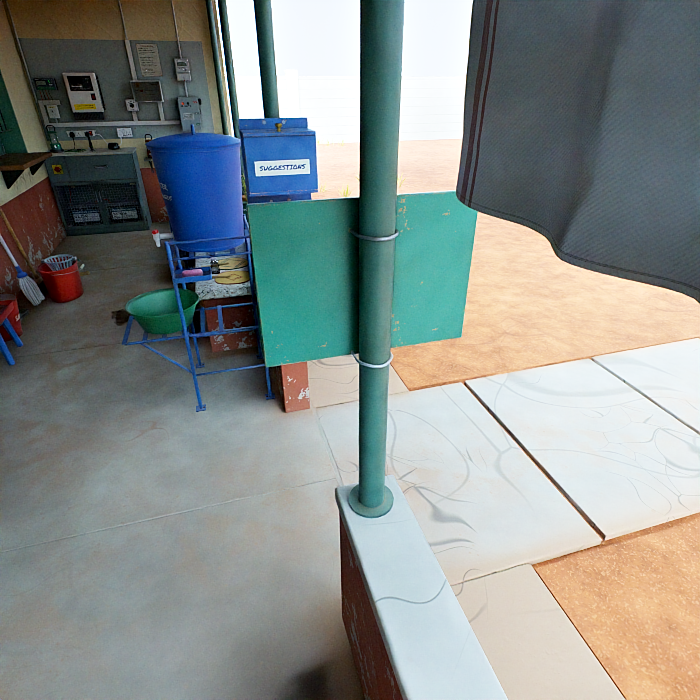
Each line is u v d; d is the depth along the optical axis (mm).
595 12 296
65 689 1285
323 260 824
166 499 1872
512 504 1845
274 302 836
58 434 2224
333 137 13072
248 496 1885
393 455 2091
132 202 5240
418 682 781
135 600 1506
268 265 799
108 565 1616
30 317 3347
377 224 755
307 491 1907
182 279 1957
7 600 1507
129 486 1934
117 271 4167
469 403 2428
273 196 1852
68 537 1720
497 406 2405
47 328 3194
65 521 1780
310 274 830
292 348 893
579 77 317
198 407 2399
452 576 1576
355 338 923
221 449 2128
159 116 5130
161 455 2095
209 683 1296
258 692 1277
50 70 4677
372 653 1054
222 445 2152
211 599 1508
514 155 380
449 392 2515
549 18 325
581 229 299
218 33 4938
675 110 247
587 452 2103
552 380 2614
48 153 4383
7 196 3830
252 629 1424
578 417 2324
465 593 1523
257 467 2027
